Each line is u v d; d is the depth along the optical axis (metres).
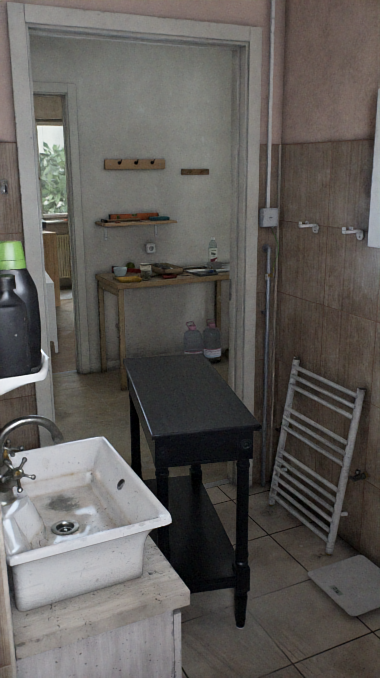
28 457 1.631
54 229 8.279
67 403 4.321
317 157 2.578
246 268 2.866
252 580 2.466
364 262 2.400
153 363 2.599
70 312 7.009
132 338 5.047
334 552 2.641
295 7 2.608
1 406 2.537
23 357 1.089
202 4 2.513
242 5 2.585
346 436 2.628
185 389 2.295
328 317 2.640
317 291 2.687
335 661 2.062
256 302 2.947
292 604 2.330
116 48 4.457
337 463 2.565
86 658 1.289
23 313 1.072
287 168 2.775
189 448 1.974
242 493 2.060
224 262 5.246
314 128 2.591
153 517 1.366
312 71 2.559
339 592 2.356
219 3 2.542
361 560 2.546
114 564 1.353
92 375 4.895
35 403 2.596
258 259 2.895
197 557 2.249
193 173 4.922
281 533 2.780
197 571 2.172
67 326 6.397
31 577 1.271
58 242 8.215
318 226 2.623
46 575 1.285
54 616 1.275
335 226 2.528
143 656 1.352
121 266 4.862
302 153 2.665
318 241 2.639
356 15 2.296
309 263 2.714
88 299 4.810
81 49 4.357
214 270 4.766
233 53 2.716
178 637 1.384
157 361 2.625
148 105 4.654
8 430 1.363
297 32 2.616
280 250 2.903
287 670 2.026
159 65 4.618
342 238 2.498
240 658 2.077
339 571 2.478
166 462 1.967
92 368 4.960
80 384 4.695
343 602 2.303
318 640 2.153
